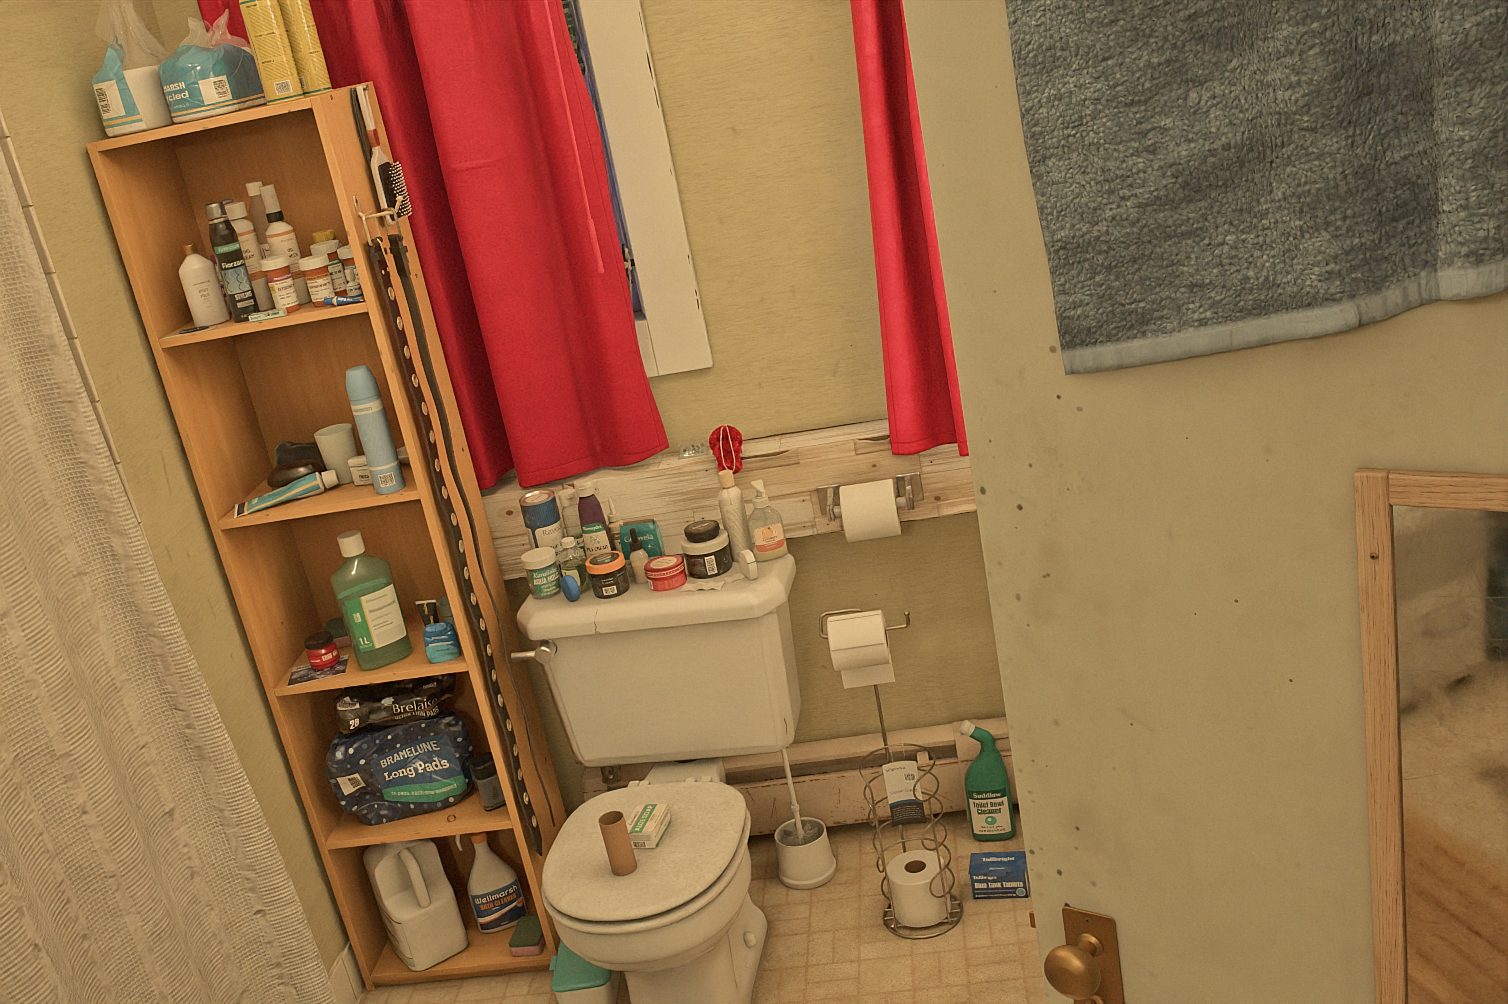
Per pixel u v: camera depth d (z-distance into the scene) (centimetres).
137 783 242.7
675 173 278.5
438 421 269.8
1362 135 99.6
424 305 271.5
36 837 214.6
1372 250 101.7
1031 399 125.0
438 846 317.4
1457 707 112.6
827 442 285.0
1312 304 104.5
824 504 288.5
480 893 300.2
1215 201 107.7
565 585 275.7
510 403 283.1
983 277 123.2
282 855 276.3
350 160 245.2
